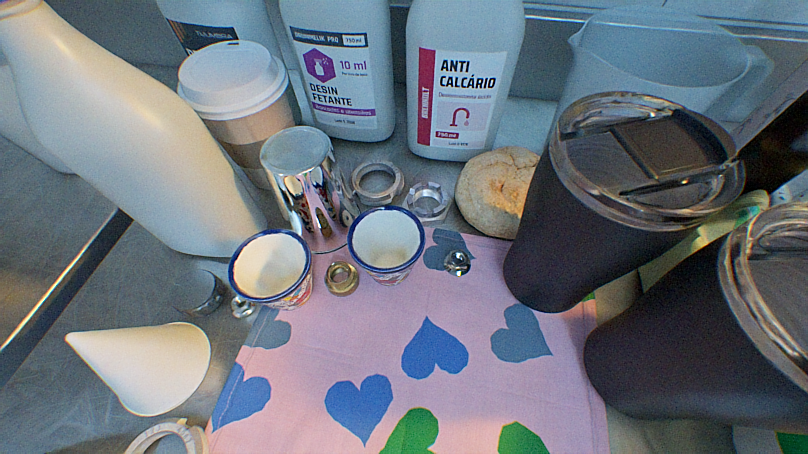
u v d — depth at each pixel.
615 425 0.246
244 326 0.290
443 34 0.267
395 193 0.361
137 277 0.317
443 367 0.269
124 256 0.329
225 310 0.298
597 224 0.168
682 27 0.348
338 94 0.350
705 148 0.172
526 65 0.412
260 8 0.312
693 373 0.158
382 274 0.248
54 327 0.293
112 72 0.188
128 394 0.236
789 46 0.339
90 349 0.205
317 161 0.254
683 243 0.279
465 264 0.303
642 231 0.160
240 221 0.290
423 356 0.273
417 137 0.364
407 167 0.385
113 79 0.187
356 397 0.258
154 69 0.533
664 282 0.181
